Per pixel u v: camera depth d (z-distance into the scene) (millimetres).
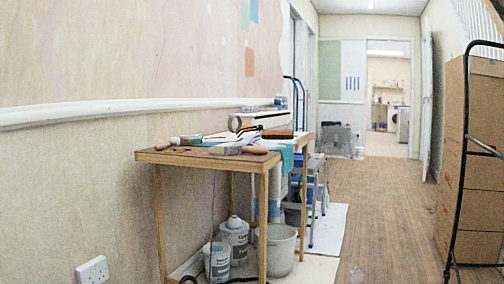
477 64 1491
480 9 2056
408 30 5213
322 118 6032
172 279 1357
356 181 3965
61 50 877
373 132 10357
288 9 3569
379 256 1981
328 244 2204
